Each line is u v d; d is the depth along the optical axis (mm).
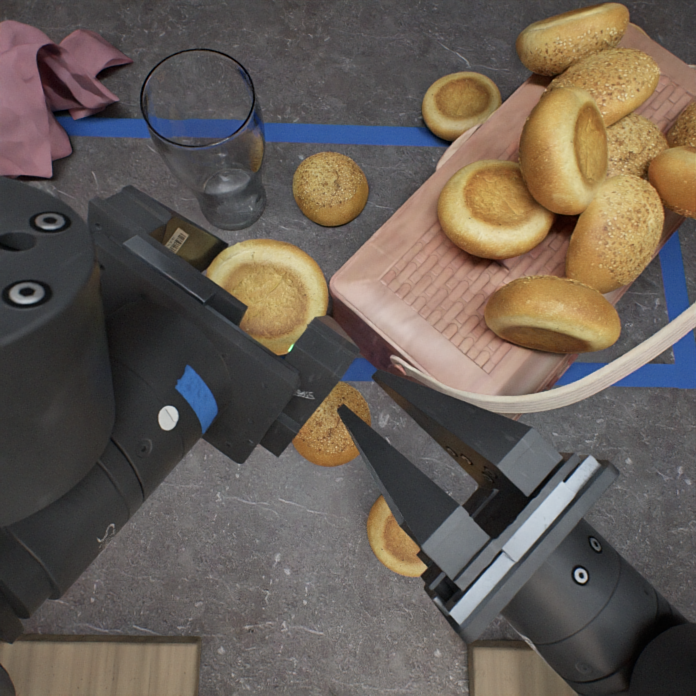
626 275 299
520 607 219
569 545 216
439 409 249
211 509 430
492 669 390
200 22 538
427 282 337
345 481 437
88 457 120
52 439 103
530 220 301
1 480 100
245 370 192
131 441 158
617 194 283
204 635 409
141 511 429
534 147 269
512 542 210
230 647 407
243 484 435
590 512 434
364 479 437
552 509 213
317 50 532
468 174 316
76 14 538
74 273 94
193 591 416
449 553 212
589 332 260
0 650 388
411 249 342
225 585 417
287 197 495
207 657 405
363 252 346
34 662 387
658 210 290
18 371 85
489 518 234
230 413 214
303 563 422
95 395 113
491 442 226
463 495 436
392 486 234
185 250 252
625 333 470
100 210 200
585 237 289
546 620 214
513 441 222
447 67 530
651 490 439
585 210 292
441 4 548
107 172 498
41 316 85
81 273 95
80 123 509
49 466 108
